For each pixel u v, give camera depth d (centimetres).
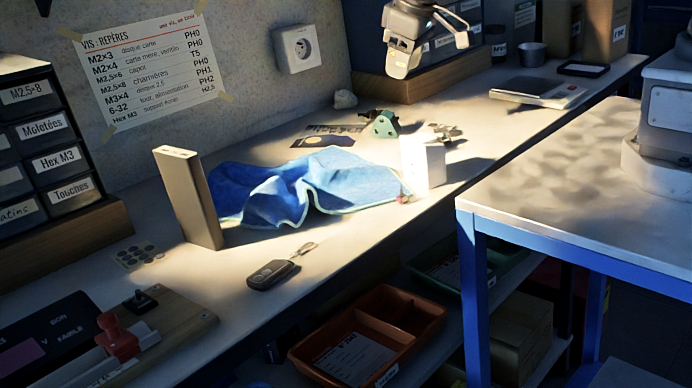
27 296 67.5
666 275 67.0
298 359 97.1
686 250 68.1
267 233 77.4
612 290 204.0
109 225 75.9
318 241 74.9
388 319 105.9
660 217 75.0
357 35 120.3
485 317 94.2
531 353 145.9
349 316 108.9
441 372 143.4
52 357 54.3
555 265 171.5
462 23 132.3
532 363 148.4
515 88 119.5
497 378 147.3
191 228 74.0
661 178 78.6
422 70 123.3
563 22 141.6
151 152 94.8
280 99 113.2
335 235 76.0
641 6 252.0
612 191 81.9
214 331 60.3
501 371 145.1
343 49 123.2
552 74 135.3
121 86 88.0
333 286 68.9
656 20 253.0
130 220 78.0
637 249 68.8
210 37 97.9
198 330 59.2
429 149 83.2
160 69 92.1
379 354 102.4
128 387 53.9
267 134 110.0
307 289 65.9
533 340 144.6
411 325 109.1
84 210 74.0
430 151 83.5
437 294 117.5
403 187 86.3
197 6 94.3
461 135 104.6
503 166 91.0
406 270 125.5
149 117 92.7
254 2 102.9
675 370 169.5
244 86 105.8
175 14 91.8
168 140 96.6
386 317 111.5
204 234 73.1
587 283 163.0
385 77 120.6
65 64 81.2
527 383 148.2
